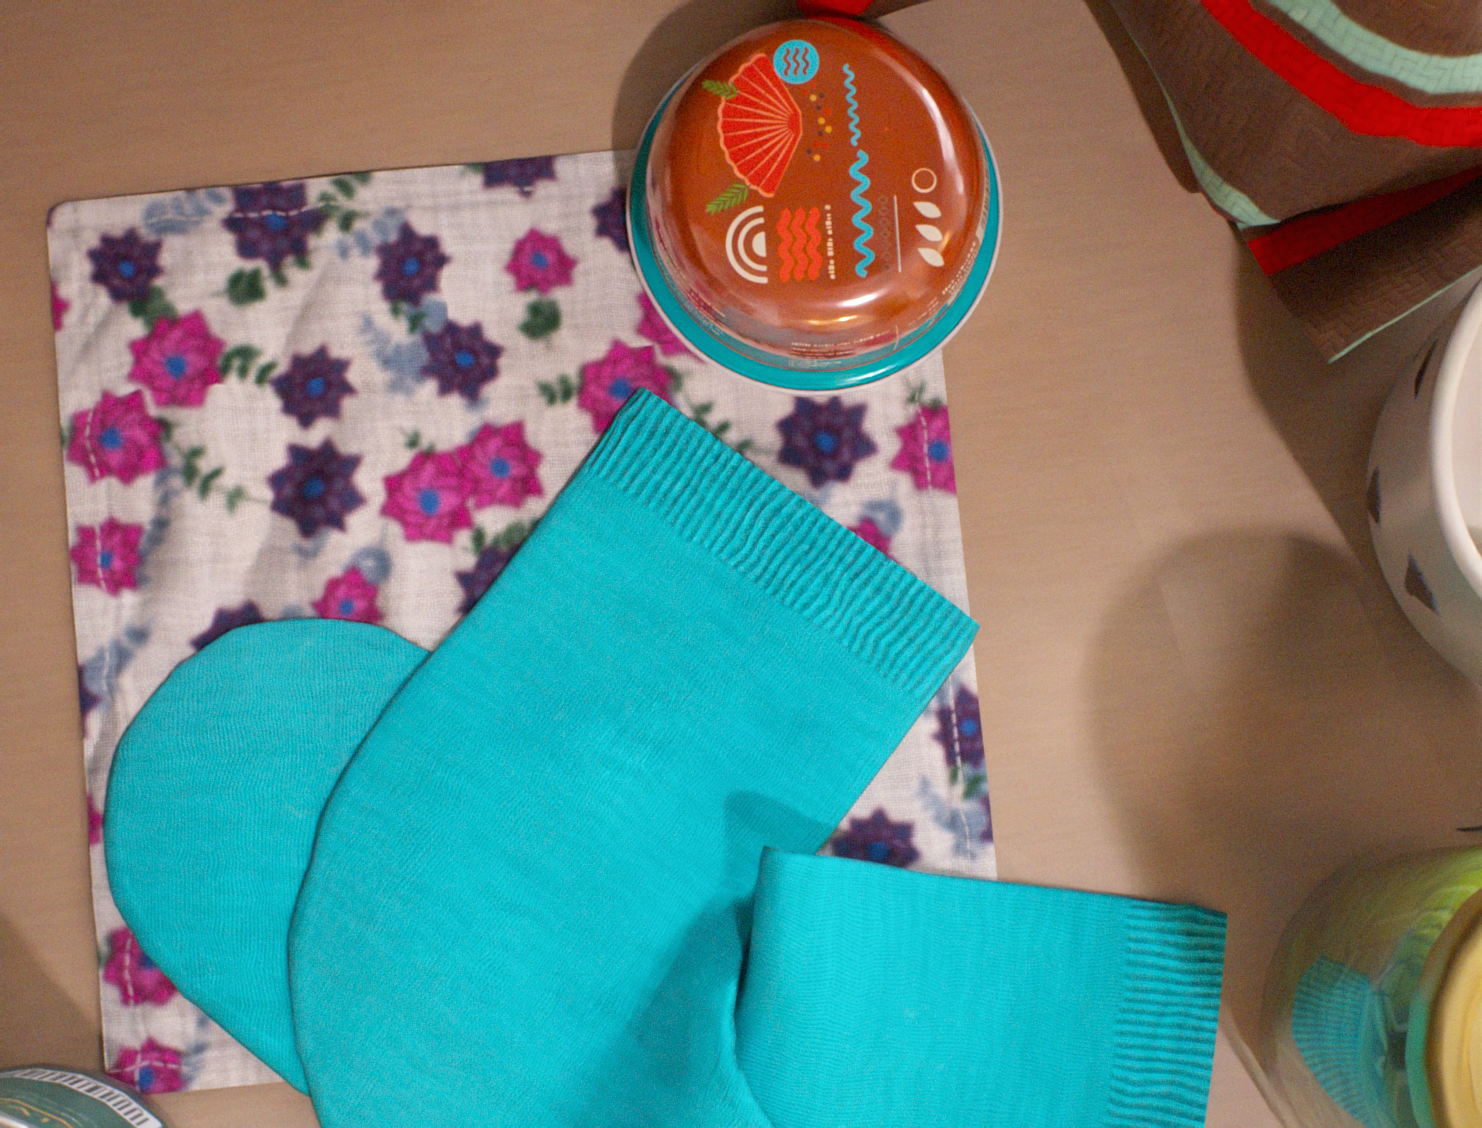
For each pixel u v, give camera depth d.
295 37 0.606
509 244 0.601
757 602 0.591
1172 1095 0.583
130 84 0.604
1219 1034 0.586
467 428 0.596
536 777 0.581
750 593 0.591
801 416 0.598
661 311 0.596
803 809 0.584
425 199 0.601
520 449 0.596
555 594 0.590
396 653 0.588
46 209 0.601
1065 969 0.585
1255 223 0.582
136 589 0.592
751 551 0.592
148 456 0.595
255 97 0.605
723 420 0.598
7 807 0.588
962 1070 0.581
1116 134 0.606
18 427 0.596
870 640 0.590
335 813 0.583
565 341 0.598
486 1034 0.578
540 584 0.591
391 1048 0.578
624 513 0.592
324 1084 0.578
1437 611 0.558
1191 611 0.596
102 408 0.596
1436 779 0.593
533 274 0.600
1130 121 0.607
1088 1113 0.582
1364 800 0.592
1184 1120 0.582
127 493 0.594
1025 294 0.602
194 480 0.594
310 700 0.588
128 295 0.599
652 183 0.577
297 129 0.604
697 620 0.590
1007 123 0.606
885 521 0.595
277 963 0.582
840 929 0.564
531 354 0.598
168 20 0.606
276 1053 0.580
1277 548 0.597
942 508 0.596
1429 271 0.576
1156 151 0.606
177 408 0.595
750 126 0.571
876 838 0.588
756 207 0.569
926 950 0.578
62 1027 0.583
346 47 0.606
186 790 0.584
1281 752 0.593
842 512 0.595
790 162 0.570
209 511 0.593
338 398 0.596
